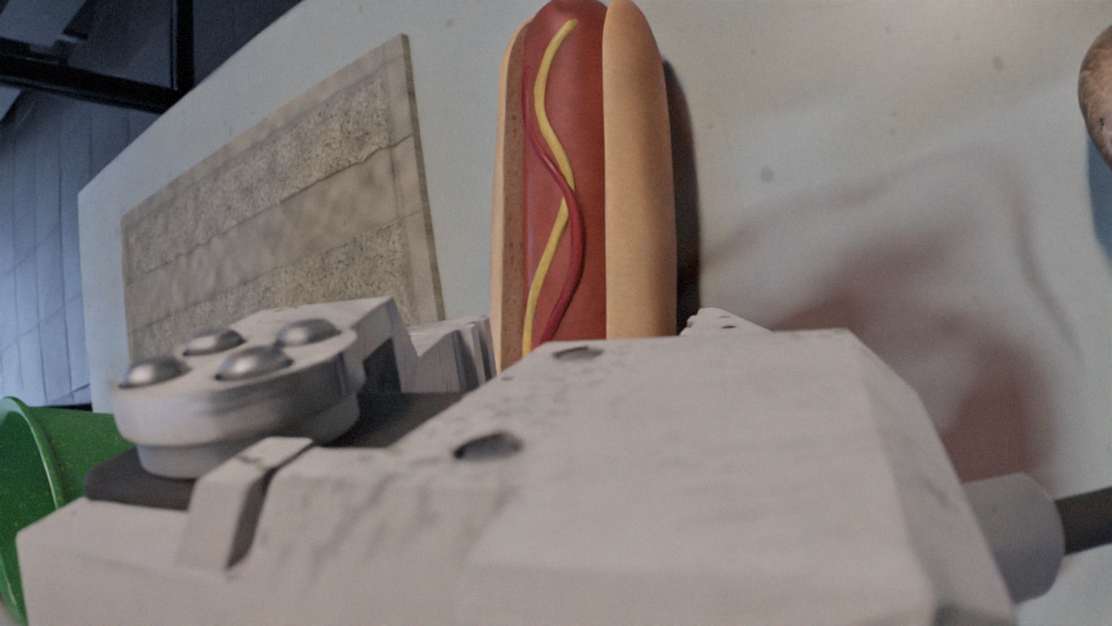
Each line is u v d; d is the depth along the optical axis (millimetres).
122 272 349
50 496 210
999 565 50
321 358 56
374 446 57
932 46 149
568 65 165
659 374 54
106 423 187
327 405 56
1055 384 136
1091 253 132
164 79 1808
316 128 257
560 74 166
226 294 290
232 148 289
